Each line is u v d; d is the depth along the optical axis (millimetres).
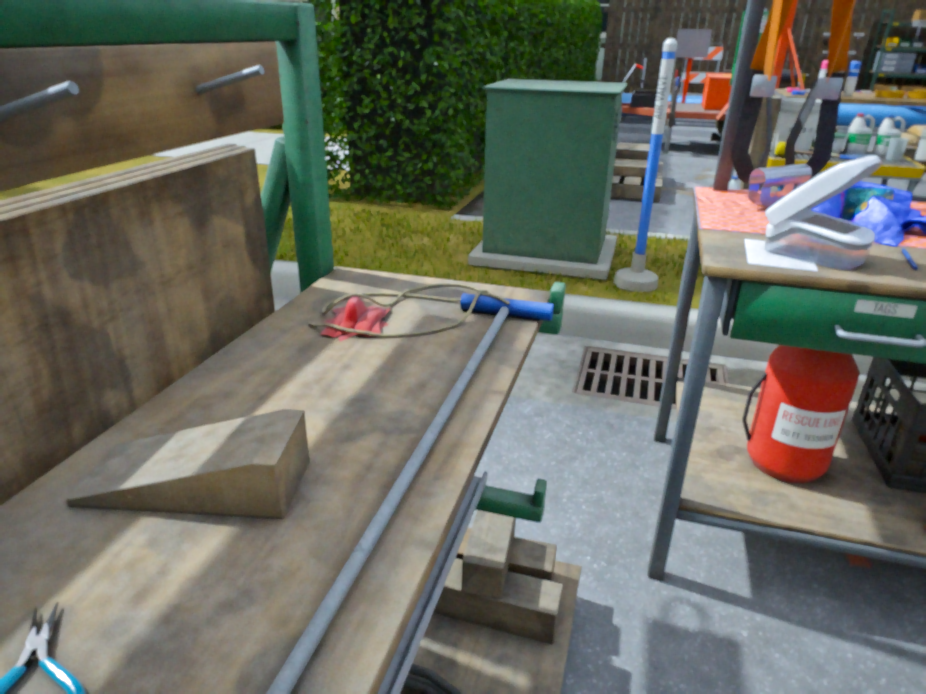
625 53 12025
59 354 707
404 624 486
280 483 563
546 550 1500
